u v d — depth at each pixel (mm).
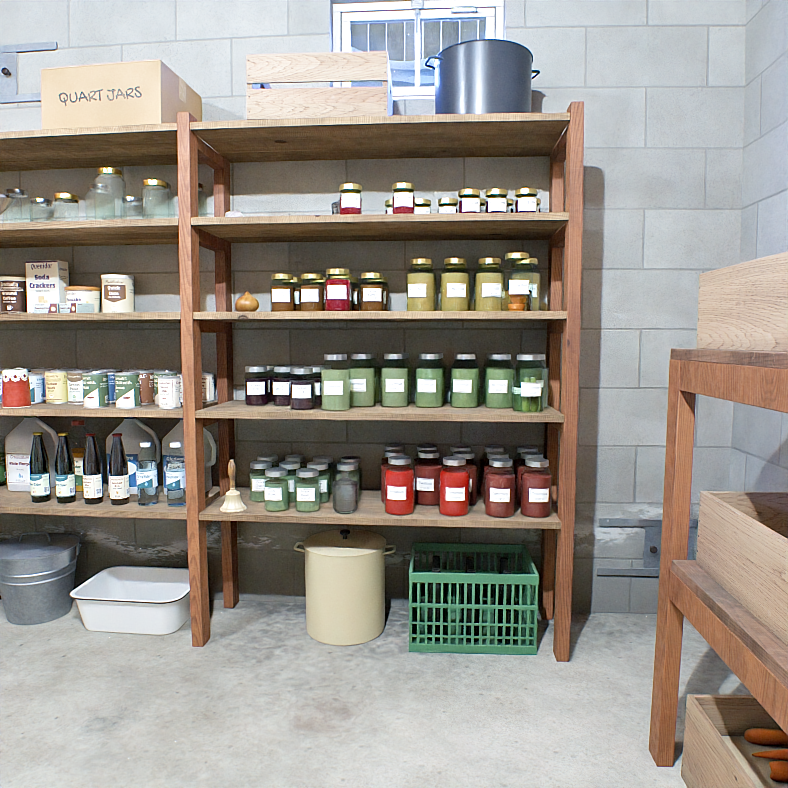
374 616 2008
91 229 1891
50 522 2339
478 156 2086
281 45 2115
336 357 1873
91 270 2237
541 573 2184
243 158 2109
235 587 2263
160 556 2317
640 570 2174
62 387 2090
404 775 1371
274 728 1540
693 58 2018
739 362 1038
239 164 2163
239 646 1962
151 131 1820
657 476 2152
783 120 1777
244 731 1526
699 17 2004
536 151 2024
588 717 1585
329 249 2166
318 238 2090
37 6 2165
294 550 2275
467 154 2064
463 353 2065
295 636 2034
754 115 1950
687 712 1333
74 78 1855
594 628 2089
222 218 1824
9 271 2262
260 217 1815
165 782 1337
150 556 2320
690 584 1233
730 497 1283
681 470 1323
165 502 2037
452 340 2163
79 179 2210
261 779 1354
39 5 2164
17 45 2171
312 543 2044
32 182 2225
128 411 1899
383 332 2178
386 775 1371
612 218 2085
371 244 2154
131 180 2196
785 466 1772
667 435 1372
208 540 2297
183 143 1812
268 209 2169
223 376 2166
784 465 1778
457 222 1801
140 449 2135
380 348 2184
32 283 2142
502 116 1740
